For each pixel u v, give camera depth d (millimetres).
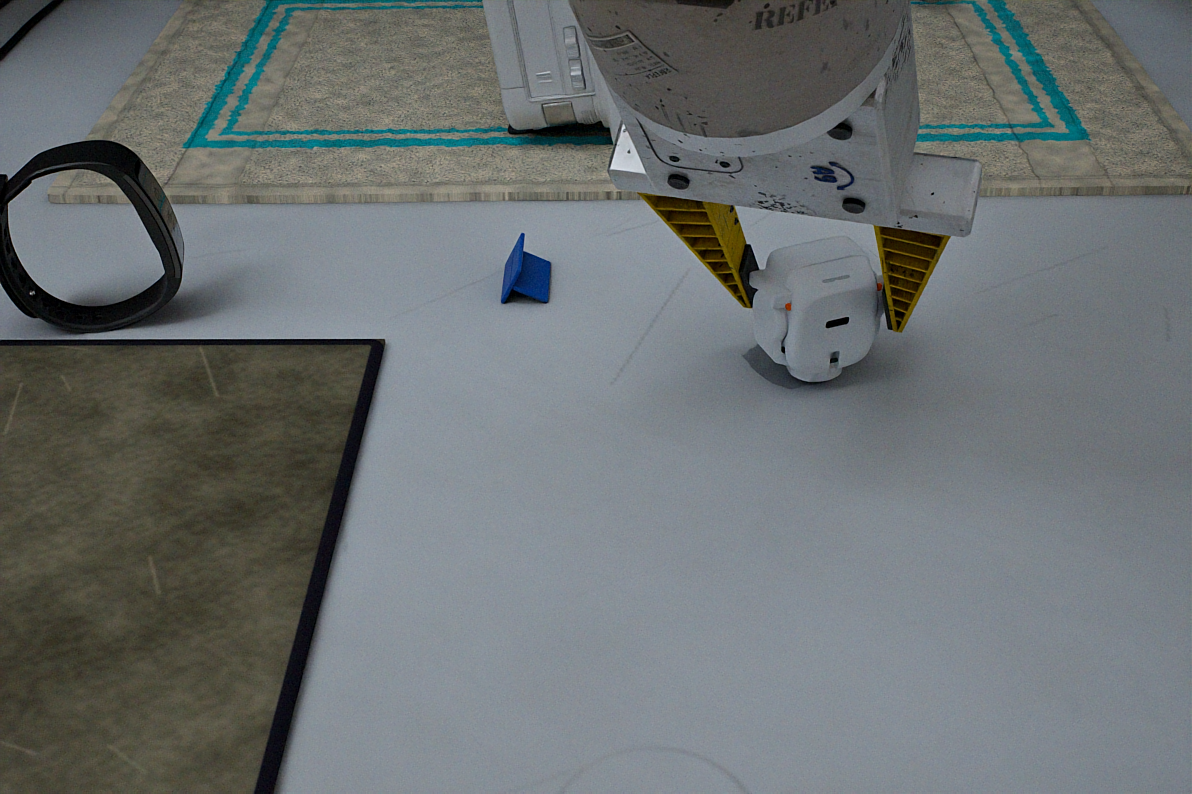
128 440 509
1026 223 633
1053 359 547
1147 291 586
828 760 393
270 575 452
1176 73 761
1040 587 446
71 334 570
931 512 476
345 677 420
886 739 398
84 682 416
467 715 407
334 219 644
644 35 316
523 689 415
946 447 504
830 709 407
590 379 541
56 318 566
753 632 432
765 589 447
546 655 426
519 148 689
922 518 474
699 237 498
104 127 714
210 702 409
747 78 323
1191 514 473
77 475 494
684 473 494
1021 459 498
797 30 313
